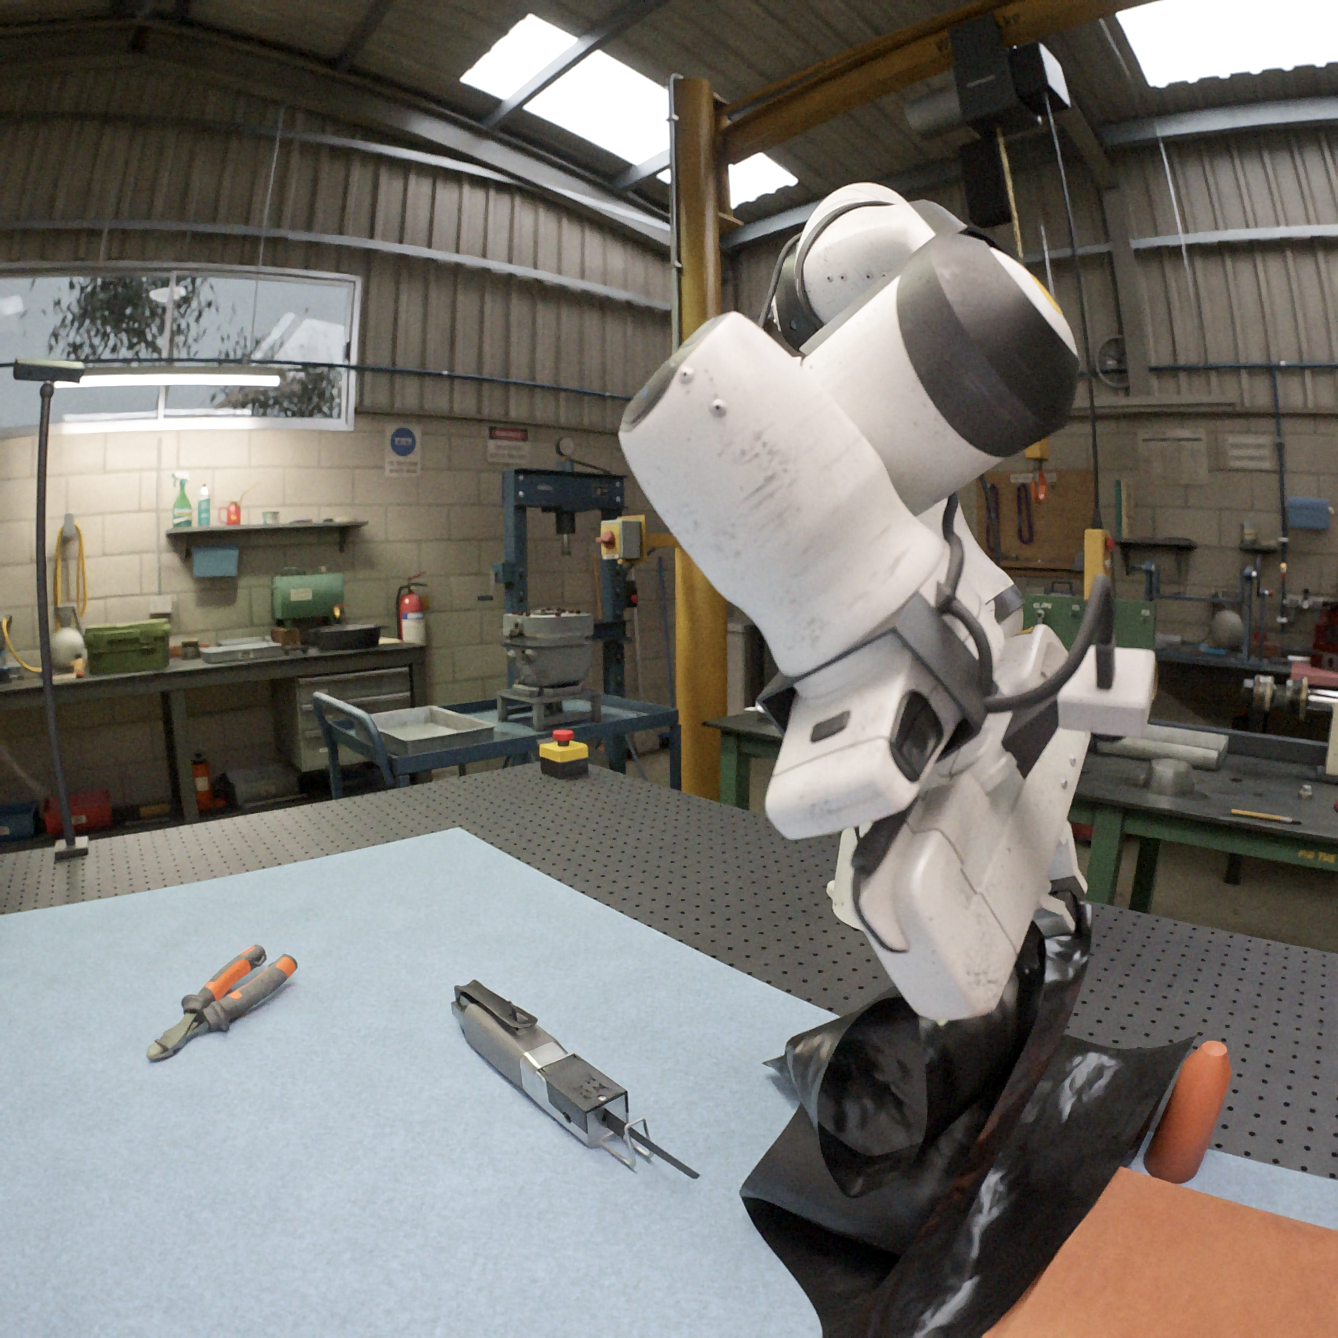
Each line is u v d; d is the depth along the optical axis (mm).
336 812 1209
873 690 273
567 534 4019
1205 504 3181
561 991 679
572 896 900
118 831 2747
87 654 2546
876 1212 327
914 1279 277
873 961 722
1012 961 276
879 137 3792
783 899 888
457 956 740
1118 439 3520
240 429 3382
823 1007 645
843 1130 360
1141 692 240
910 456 311
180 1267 292
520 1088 528
